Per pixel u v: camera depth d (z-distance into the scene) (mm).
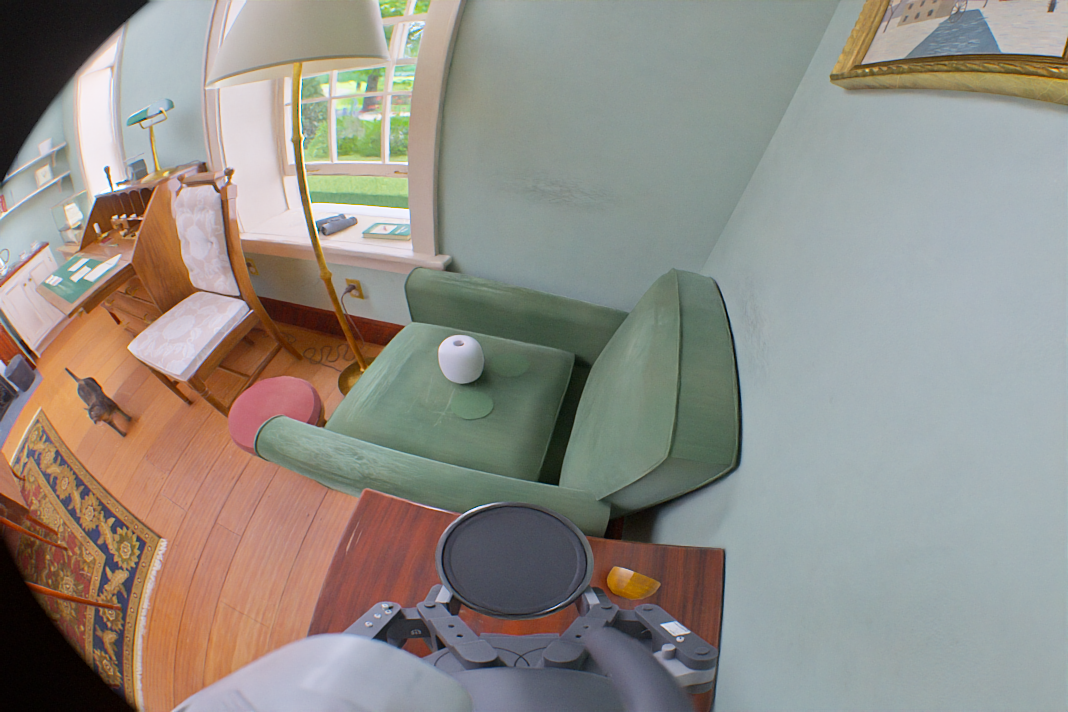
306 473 496
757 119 630
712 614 328
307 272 1123
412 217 910
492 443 786
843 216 372
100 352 767
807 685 161
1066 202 101
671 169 772
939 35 133
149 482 598
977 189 176
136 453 632
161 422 784
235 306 831
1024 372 140
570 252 1010
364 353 1385
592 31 475
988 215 170
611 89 606
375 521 330
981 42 92
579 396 1084
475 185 839
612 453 553
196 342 679
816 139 456
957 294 203
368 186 2797
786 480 354
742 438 489
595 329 1023
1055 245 117
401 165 1011
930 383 216
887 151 286
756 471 420
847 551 227
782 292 499
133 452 625
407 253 1007
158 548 449
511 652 89
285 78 602
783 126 605
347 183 2809
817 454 322
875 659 133
